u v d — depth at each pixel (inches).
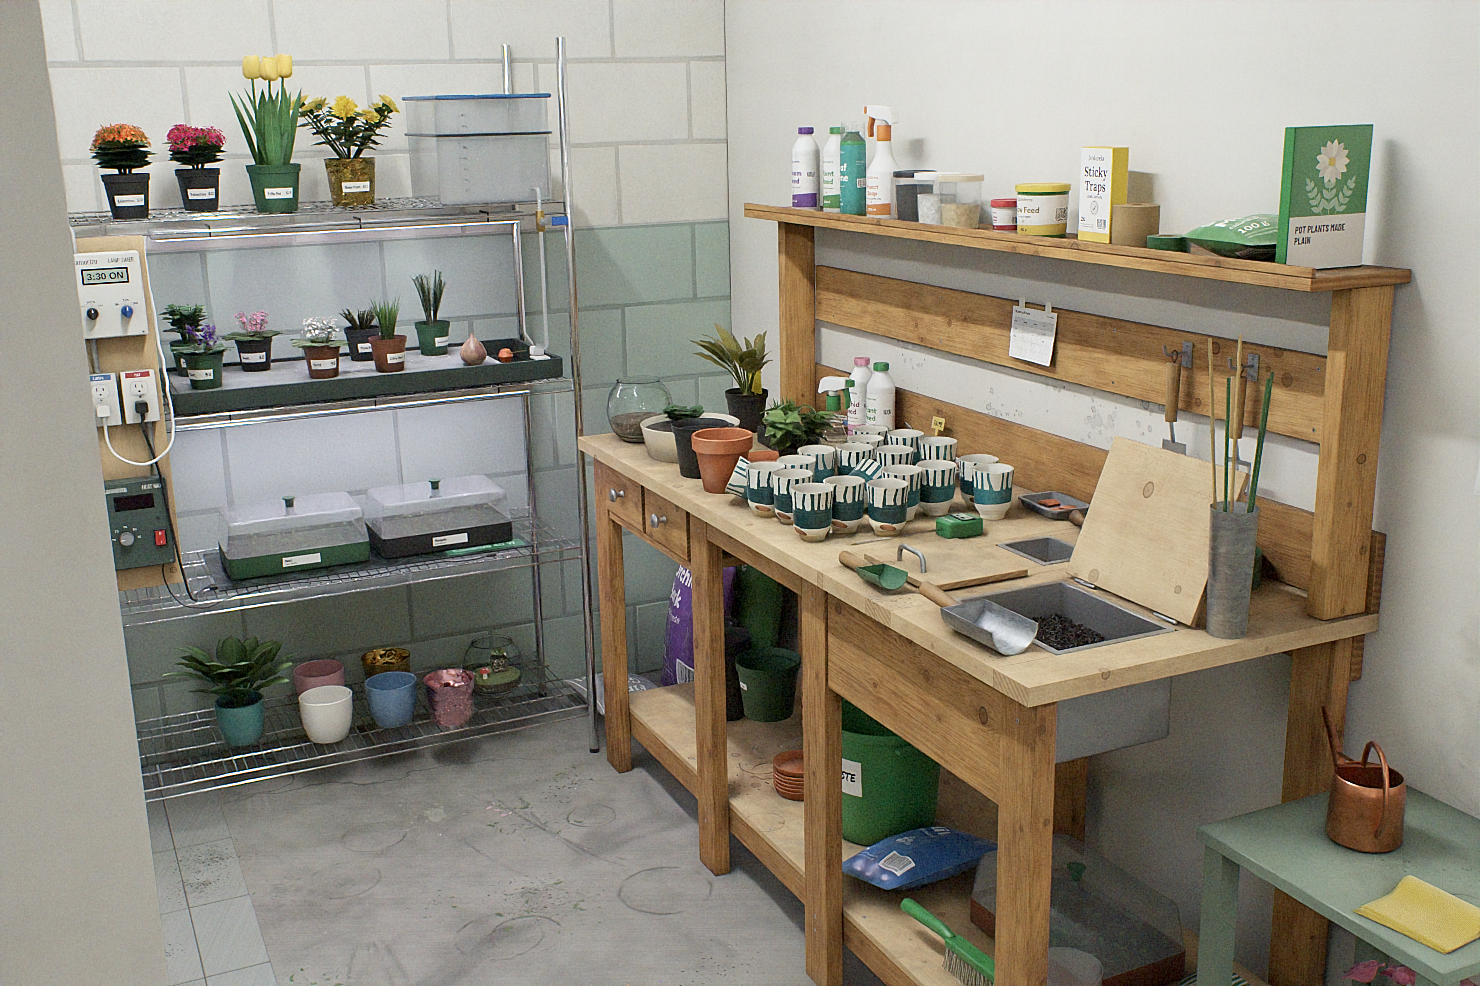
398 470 163.28
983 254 128.15
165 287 149.20
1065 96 115.68
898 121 131.25
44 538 64.44
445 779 154.12
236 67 147.46
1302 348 97.30
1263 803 105.88
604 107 163.93
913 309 137.63
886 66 138.34
